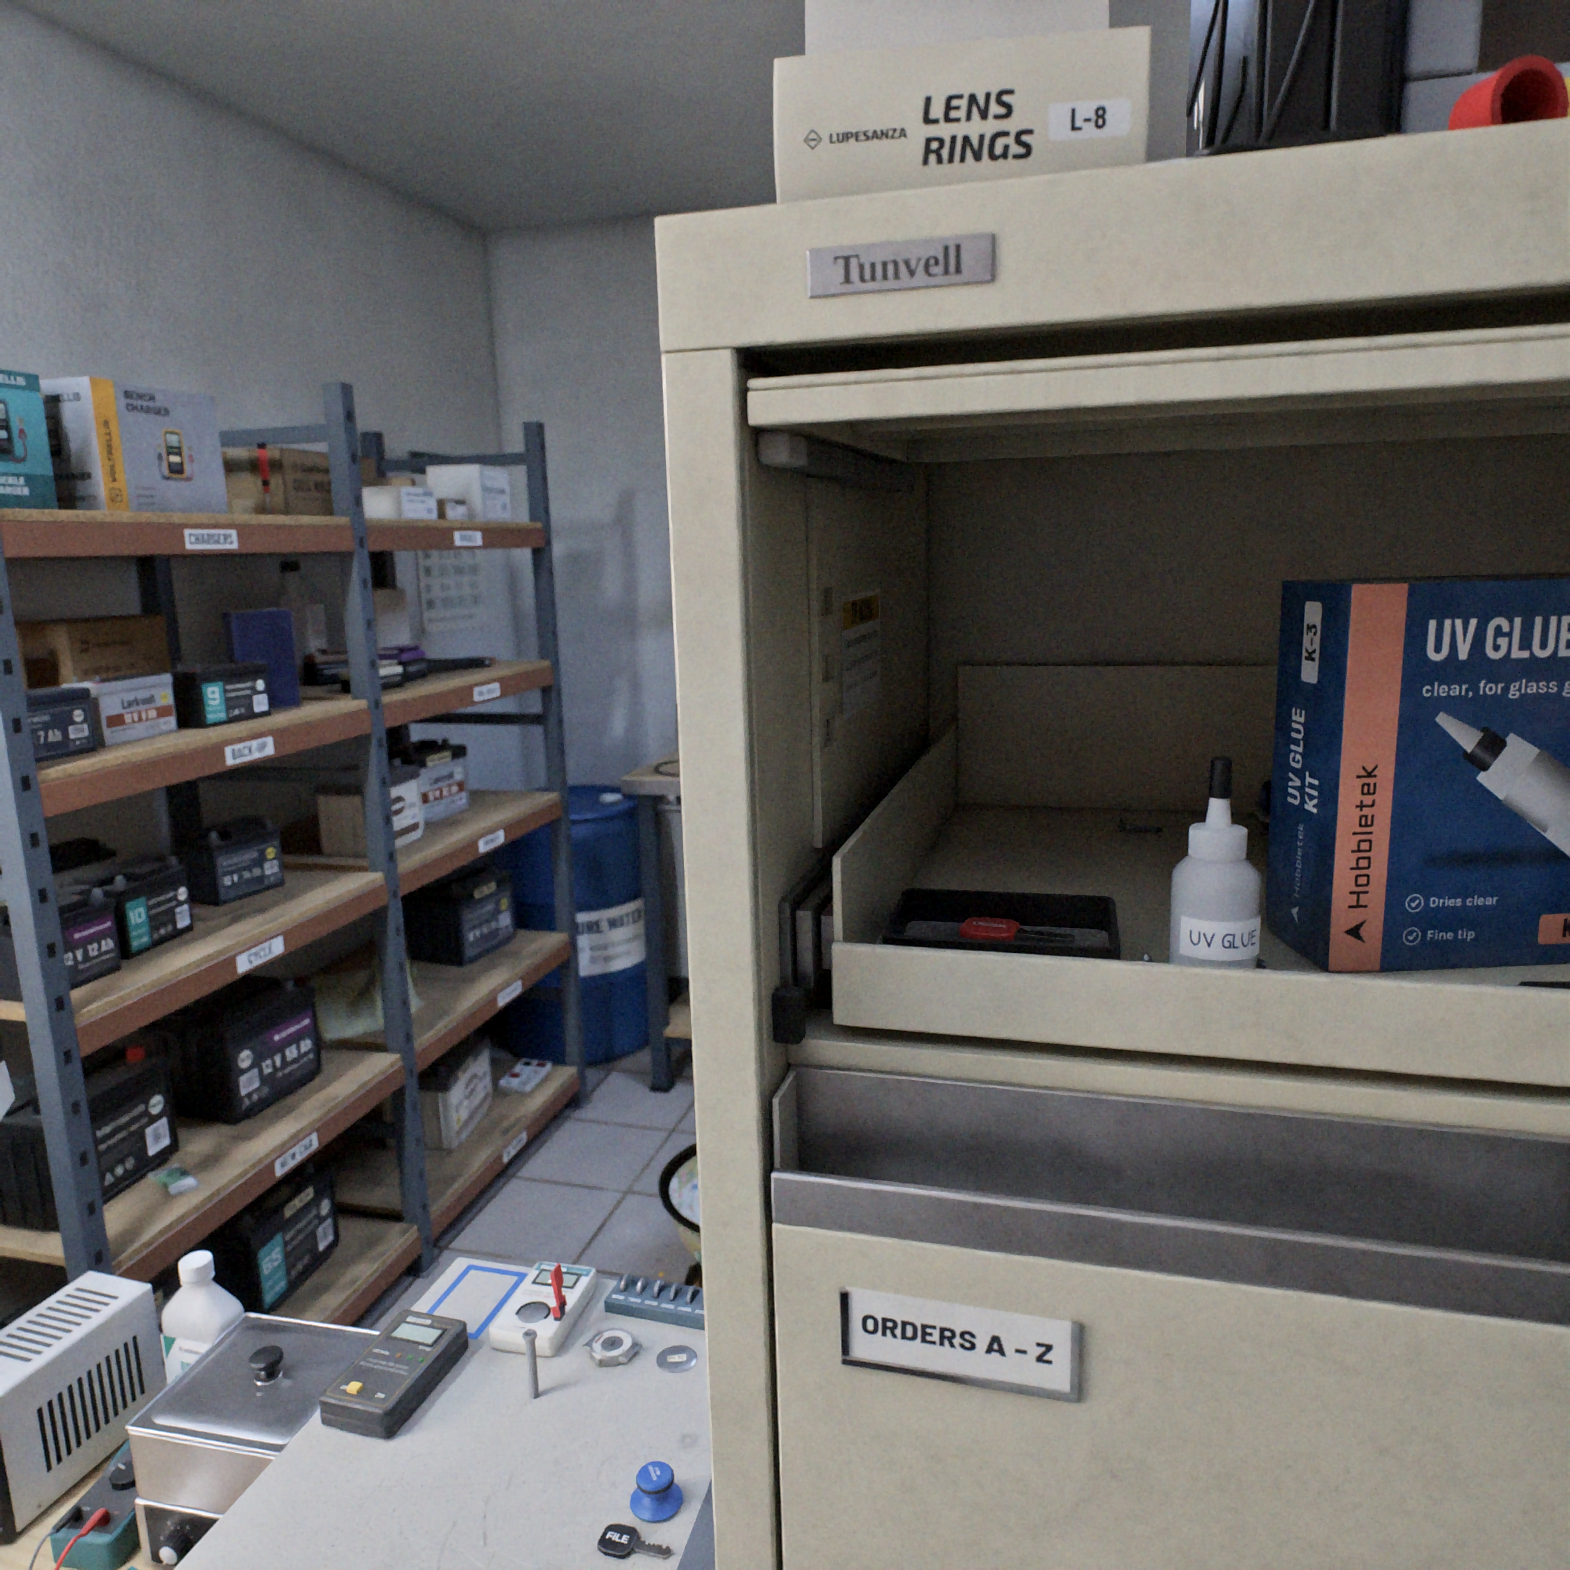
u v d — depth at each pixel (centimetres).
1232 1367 43.3
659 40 224.3
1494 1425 41.1
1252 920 47.0
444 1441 92.7
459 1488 88.0
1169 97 260.7
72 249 215.6
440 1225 252.3
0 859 153.9
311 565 282.1
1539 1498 41.2
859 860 52.1
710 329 41.0
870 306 39.4
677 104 256.8
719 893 45.1
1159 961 52.4
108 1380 119.2
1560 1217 42.4
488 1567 81.1
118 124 224.7
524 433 286.5
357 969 286.7
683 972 386.5
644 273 345.4
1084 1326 44.5
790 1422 48.9
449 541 248.8
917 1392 47.0
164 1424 103.4
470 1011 262.7
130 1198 186.1
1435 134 34.3
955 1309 45.7
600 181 308.9
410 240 317.9
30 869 153.9
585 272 350.1
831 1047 49.5
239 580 259.0
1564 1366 40.1
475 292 350.6
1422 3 42.0
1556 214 33.9
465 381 346.5
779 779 47.9
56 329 212.8
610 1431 93.3
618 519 362.2
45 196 209.9
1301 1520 43.7
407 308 317.4
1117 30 39.7
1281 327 59.4
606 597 368.3
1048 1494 46.3
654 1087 328.1
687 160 294.1
